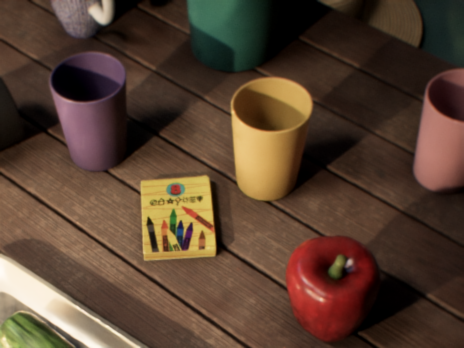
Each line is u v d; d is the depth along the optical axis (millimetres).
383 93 949
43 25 1050
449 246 825
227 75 980
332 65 979
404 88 951
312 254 721
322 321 723
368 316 786
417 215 849
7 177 916
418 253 823
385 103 940
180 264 832
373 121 925
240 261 830
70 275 832
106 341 776
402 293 798
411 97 943
